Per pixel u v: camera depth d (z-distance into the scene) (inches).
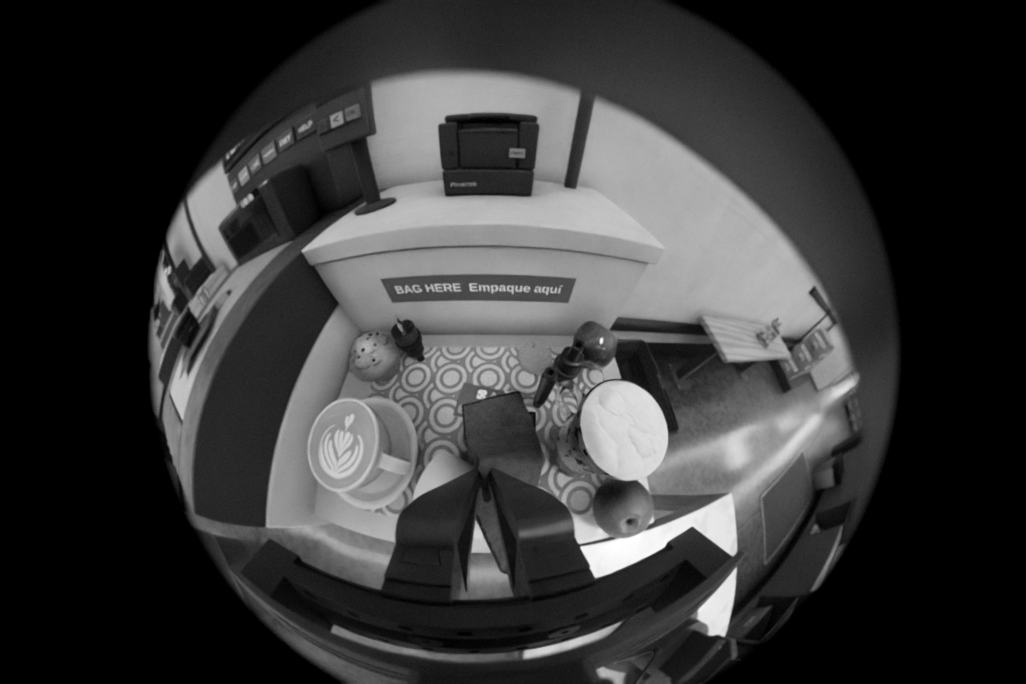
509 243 8.64
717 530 8.15
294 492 5.23
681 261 23.42
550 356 12.80
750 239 17.88
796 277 20.82
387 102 7.40
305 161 6.09
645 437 4.43
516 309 12.65
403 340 9.60
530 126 7.25
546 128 11.75
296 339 7.14
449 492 2.71
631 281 10.92
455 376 11.78
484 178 9.68
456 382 11.56
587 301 12.30
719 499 9.66
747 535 18.77
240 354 3.59
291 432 6.22
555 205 10.26
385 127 9.37
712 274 24.74
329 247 7.06
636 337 39.52
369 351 9.03
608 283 11.07
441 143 7.54
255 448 3.71
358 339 8.98
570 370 9.88
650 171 14.17
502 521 3.12
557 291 11.52
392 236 7.54
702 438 34.17
